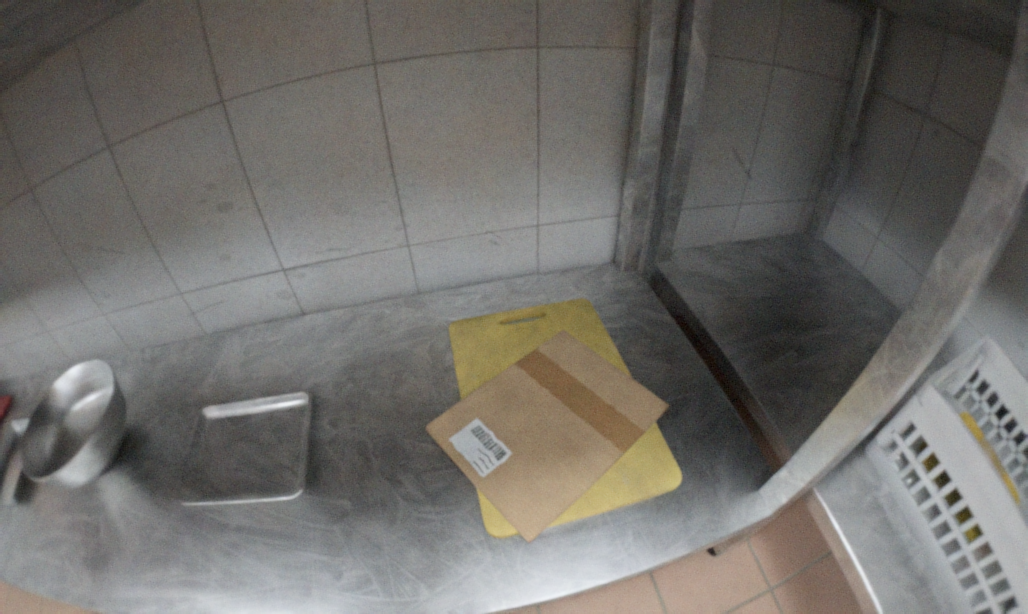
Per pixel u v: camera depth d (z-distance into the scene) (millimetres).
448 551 429
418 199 683
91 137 421
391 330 710
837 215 871
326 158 593
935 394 344
